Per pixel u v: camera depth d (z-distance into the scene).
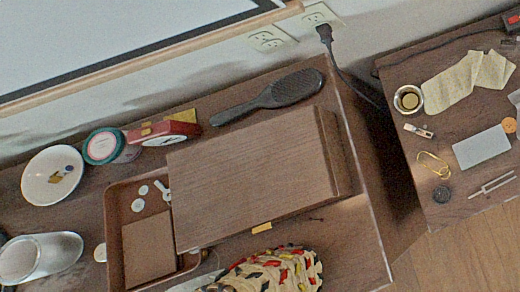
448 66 0.913
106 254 0.641
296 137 0.632
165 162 0.714
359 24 0.779
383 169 0.928
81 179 0.691
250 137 0.632
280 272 0.542
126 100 0.703
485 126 0.870
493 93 0.893
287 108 0.743
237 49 0.689
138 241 0.655
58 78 0.548
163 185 0.693
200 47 0.599
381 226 0.758
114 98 0.681
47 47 0.485
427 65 0.914
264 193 0.606
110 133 0.680
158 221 0.665
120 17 0.486
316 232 0.677
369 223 0.681
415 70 0.910
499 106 0.884
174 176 0.615
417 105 0.859
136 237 0.657
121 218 0.679
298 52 0.788
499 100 0.888
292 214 0.631
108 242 0.649
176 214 0.598
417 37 0.957
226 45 0.664
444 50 0.925
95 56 0.536
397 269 1.429
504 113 0.879
